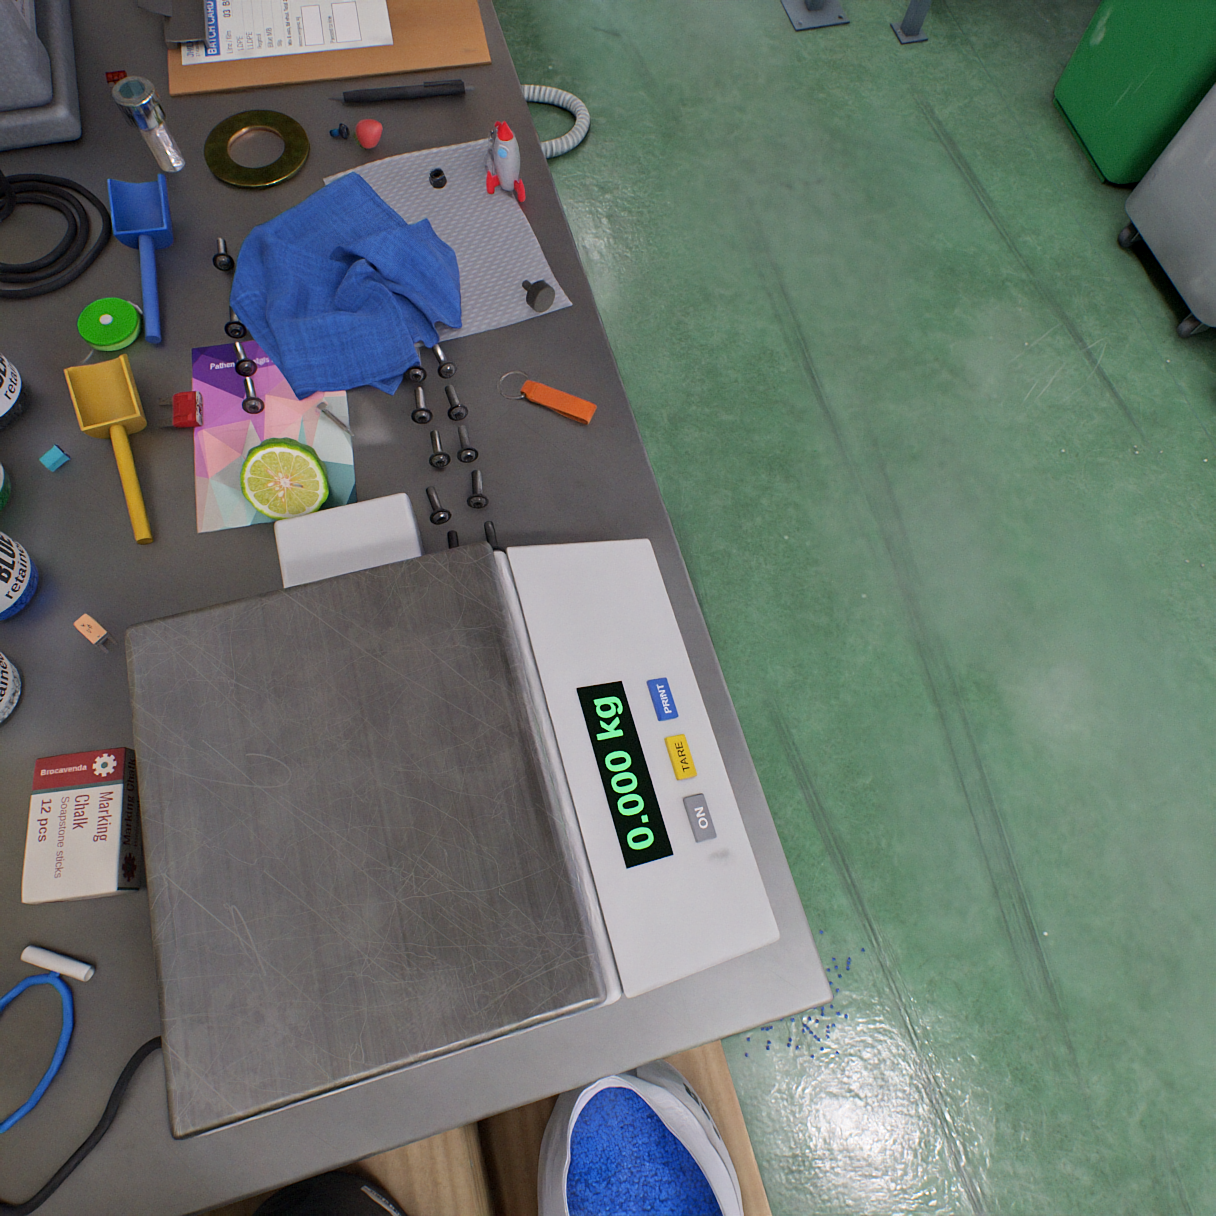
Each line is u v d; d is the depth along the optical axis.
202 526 0.625
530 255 0.731
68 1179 0.478
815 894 1.394
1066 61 2.152
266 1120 0.493
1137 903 1.414
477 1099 0.502
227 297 0.700
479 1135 0.900
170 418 0.650
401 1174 0.781
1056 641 1.577
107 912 0.529
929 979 1.356
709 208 1.916
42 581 0.604
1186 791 1.487
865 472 1.688
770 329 1.803
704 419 1.714
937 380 1.777
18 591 0.577
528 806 0.463
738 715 1.496
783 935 0.544
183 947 0.429
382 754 0.469
